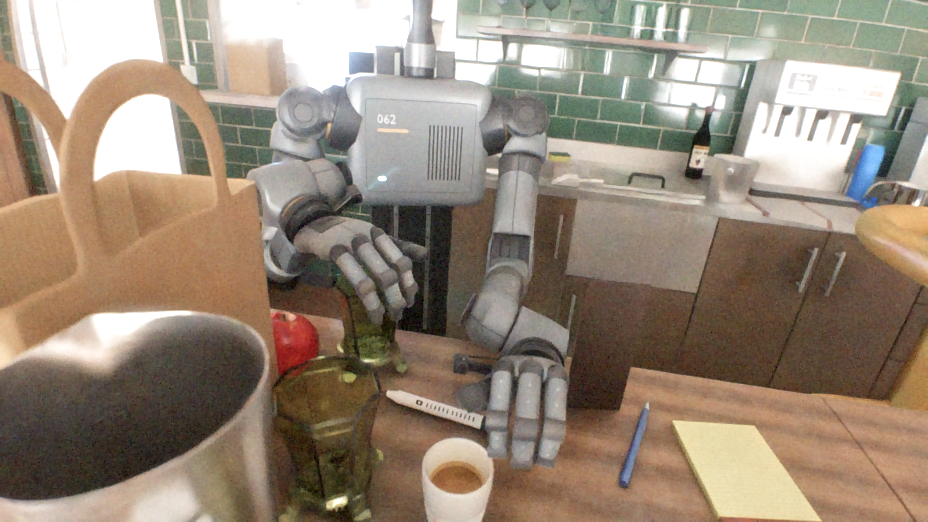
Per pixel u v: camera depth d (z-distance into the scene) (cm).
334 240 47.1
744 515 43.1
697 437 52.2
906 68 182.6
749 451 50.8
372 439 49.3
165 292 31.5
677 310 177.5
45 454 22.1
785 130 181.7
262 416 20.9
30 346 21.8
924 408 85.1
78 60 294.7
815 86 162.9
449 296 191.6
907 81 184.5
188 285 34.0
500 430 34.4
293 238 52.8
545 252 177.3
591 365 53.9
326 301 256.8
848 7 178.4
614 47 198.3
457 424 52.4
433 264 120.4
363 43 529.7
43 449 22.0
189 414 27.5
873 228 102.8
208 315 25.3
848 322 168.1
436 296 124.4
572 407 56.3
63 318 23.7
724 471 47.9
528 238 87.0
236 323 24.9
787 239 160.4
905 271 92.4
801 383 180.7
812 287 165.4
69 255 37.9
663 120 206.3
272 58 212.3
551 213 171.0
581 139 215.4
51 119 35.0
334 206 58.9
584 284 179.7
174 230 31.9
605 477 47.1
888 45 180.8
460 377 60.2
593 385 55.0
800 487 47.6
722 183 163.2
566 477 46.8
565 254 176.3
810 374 178.6
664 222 165.4
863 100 162.0
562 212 170.2
